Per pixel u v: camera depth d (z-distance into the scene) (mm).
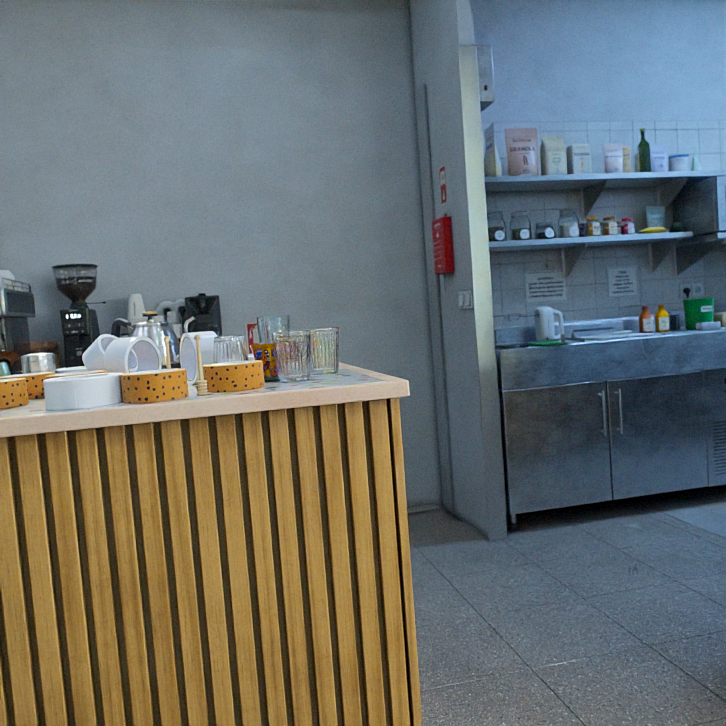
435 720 1889
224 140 3637
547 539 3269
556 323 3839
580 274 4132
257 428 1244
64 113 3457
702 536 3159
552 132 4049
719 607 2439
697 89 4257
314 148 3745
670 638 2245
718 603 2472
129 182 3541
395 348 3899
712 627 2298
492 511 3304
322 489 1298
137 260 3567
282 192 3717
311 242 3765
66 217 3481
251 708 1264
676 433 3533
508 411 3319
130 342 1442
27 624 1178
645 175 3868
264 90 3672
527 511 3365
